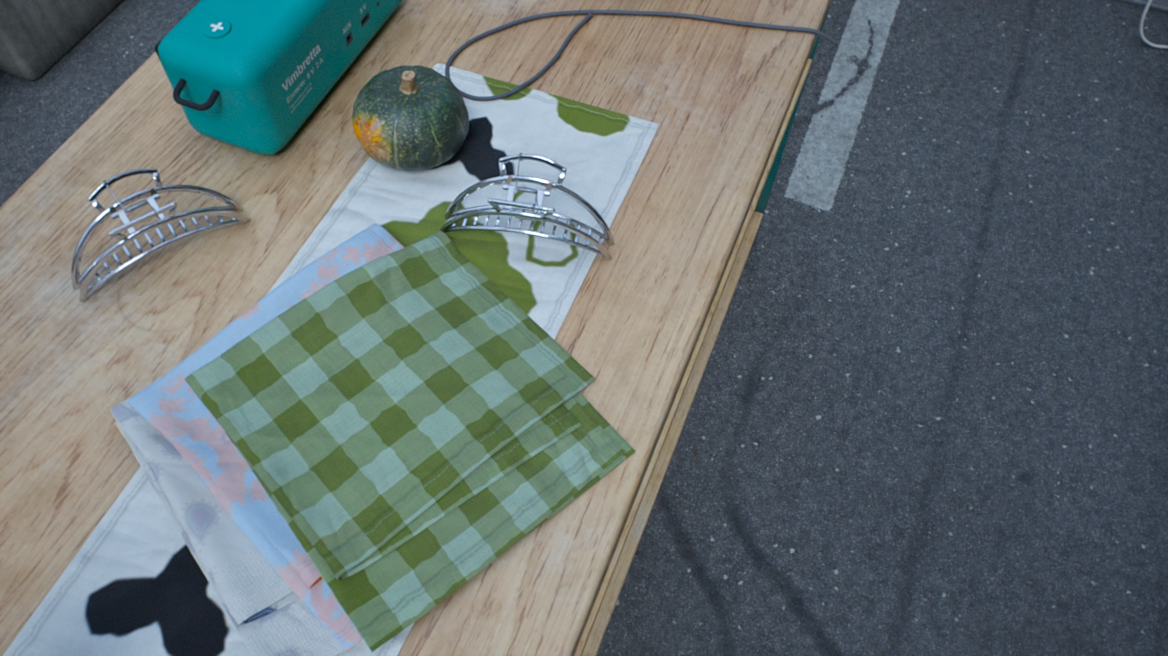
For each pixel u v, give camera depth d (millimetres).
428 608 419
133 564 434
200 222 553
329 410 463
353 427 458
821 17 670
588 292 528
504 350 494
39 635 416
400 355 482
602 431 475
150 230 501
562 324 515
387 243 530
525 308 520
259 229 550
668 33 655
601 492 459
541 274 533
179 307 518
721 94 621
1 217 553
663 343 509
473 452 454
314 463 447
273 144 565
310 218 556
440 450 452
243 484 441
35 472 461
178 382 470
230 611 407
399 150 543
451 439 455
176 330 510
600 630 1219
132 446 459
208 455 447
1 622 420
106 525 445
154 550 438
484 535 438
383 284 504
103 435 473
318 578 421
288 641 408
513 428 465
